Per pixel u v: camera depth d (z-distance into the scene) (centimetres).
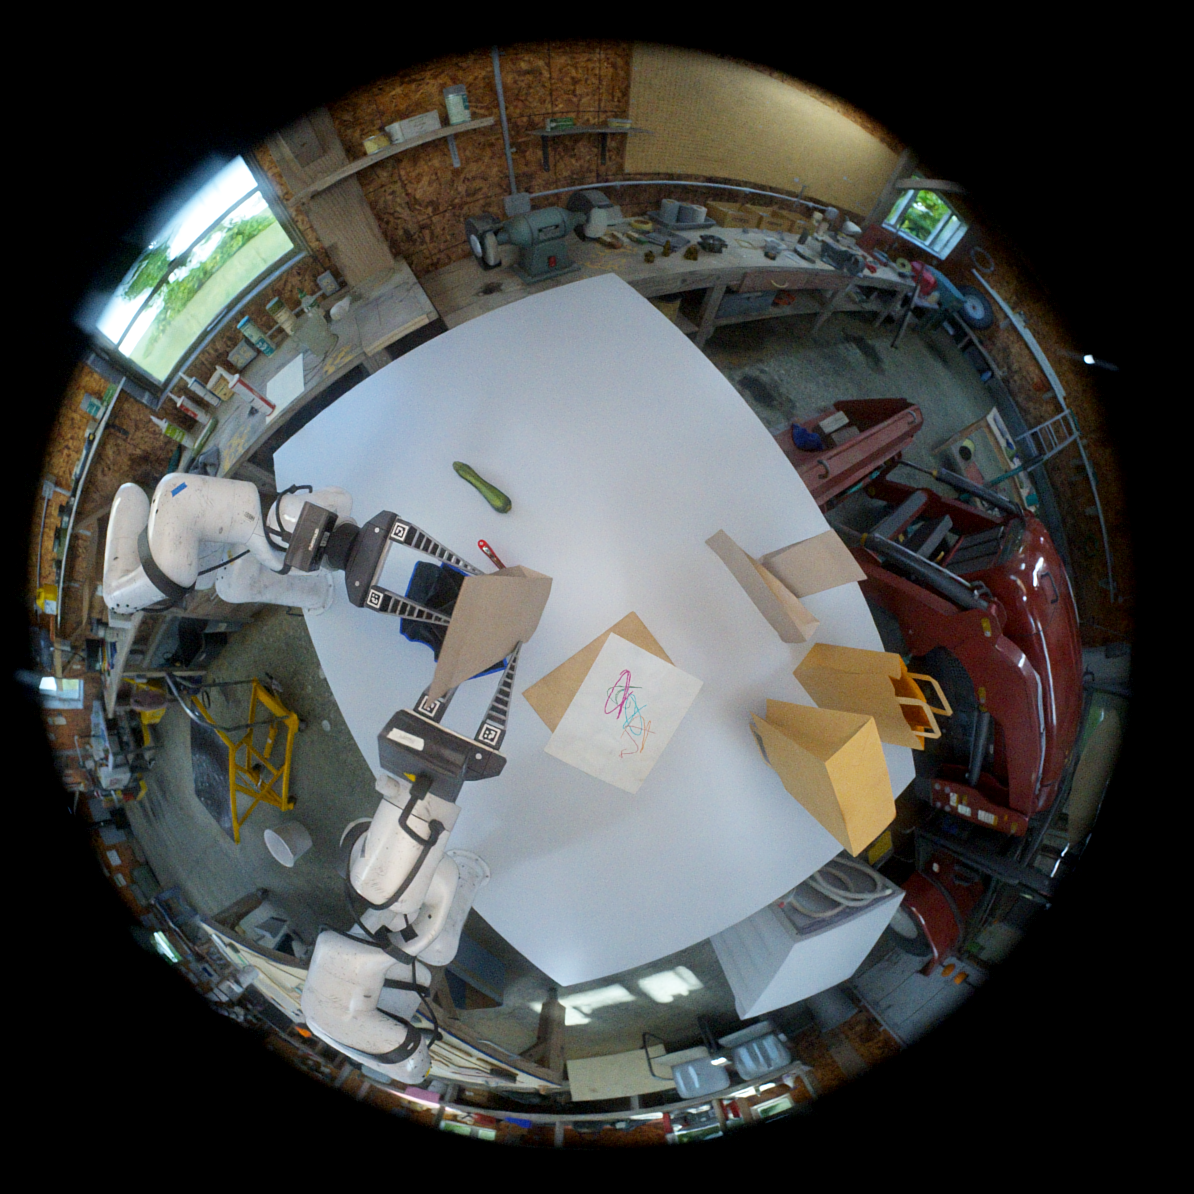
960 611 68.6
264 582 48.4
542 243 79.2
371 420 75.5
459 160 46.5
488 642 31.6
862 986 94.2
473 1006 94.3
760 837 63.7
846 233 99.3
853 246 113.1
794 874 61.8
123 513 12.8
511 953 134.8
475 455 73.8
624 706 67.4
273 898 129.4
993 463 177.6
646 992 128.4
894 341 179.7
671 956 134.2
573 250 98.3
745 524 72.1
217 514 24.6
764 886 61.6
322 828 143.5
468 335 78.6
